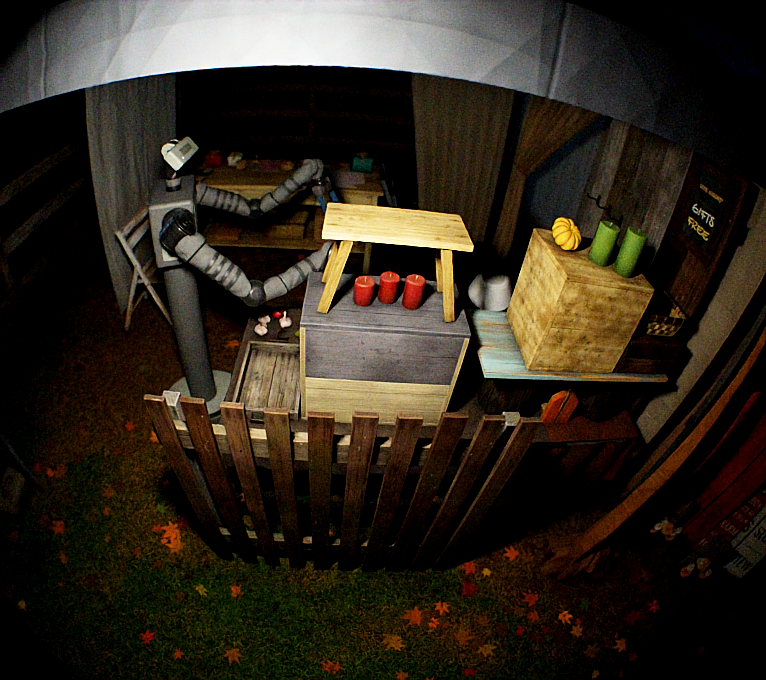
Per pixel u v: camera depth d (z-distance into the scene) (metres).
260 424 1.479
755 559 1.518
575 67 0.605
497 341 1.476
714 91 0.587
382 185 3.088
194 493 1.252
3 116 12.773
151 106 2.658
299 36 0.574
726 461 1.560
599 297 1.193
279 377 1.652
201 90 4.610
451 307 1.288
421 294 1.325
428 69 0.623
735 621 1.362
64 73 0.527
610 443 1.594
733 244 1.263
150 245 3.203
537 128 3.096
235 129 6.984
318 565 1.670
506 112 3.316
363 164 3.328
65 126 7.648
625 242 1.156
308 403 1.463
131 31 0.511
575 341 1.303
